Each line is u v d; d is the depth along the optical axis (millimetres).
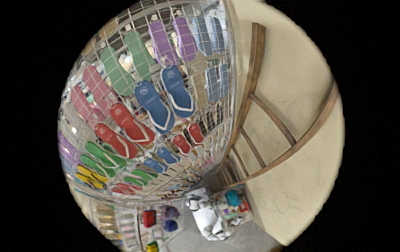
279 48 138
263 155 572
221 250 787
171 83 290
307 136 134
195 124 513
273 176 470
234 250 683
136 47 156
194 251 844
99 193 258
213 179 2277
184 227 1500
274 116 284
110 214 250
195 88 420
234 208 1185
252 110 548
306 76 102
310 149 163
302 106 176
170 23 739
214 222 1093
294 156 267
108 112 220
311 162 152
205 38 266
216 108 668
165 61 263
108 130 212
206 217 1187
